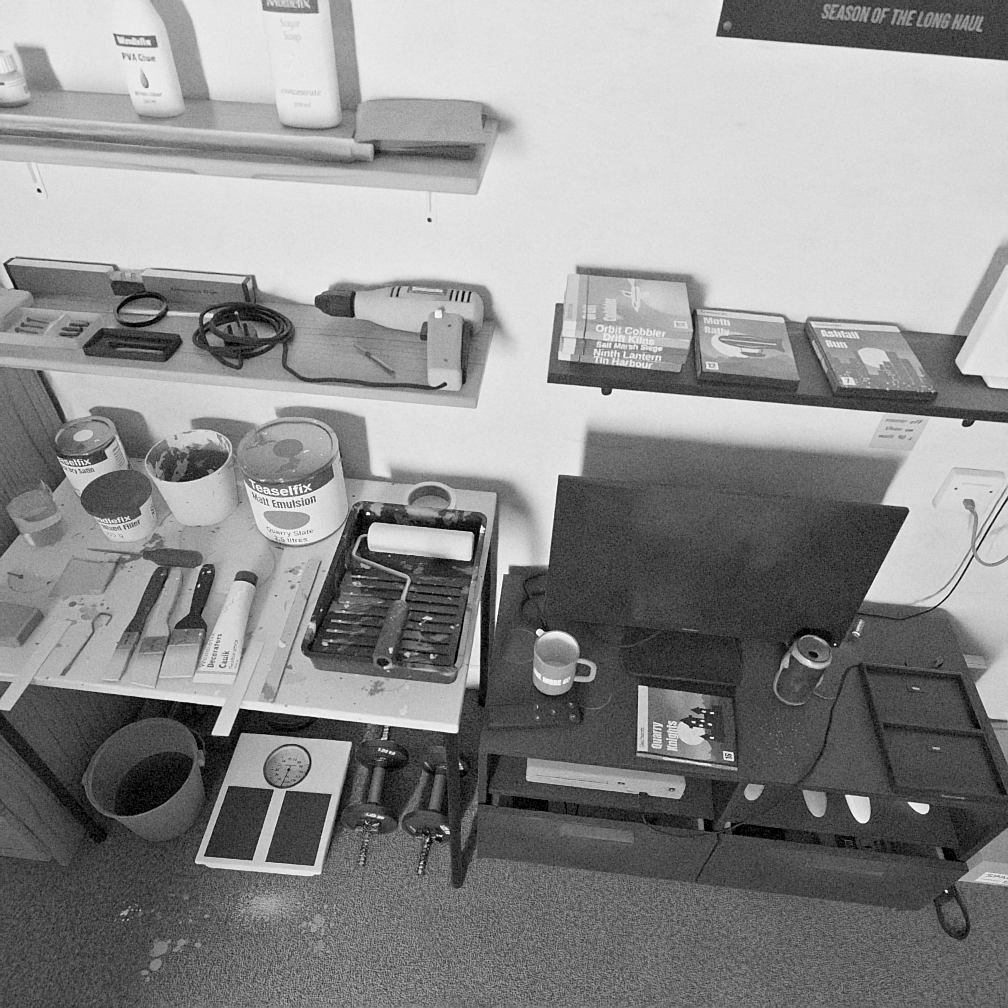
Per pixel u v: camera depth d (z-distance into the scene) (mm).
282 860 1553
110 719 1686
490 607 1702
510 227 1077
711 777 1253
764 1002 1438
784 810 1405
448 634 1131
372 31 922
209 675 1103
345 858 1609
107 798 1569
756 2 858
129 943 1478
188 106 973
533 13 891
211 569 1239
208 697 1082
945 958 1503
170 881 1564
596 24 892
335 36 931
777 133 953
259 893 1552
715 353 1030
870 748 1292
